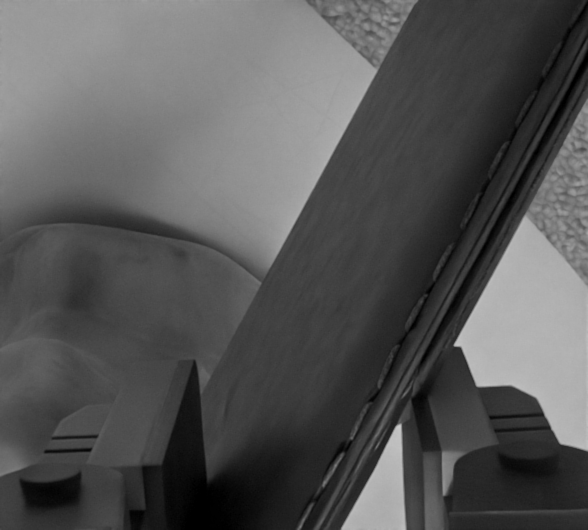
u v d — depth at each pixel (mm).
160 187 312
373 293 135
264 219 311
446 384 135
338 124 305
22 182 315
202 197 311
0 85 311
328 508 126
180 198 312
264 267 313
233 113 307
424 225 131
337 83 303
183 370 145
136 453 120
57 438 138
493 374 313
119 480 111
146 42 305
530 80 128
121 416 131
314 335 146
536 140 125
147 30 305
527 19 133
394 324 129
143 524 116
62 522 102
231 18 302
